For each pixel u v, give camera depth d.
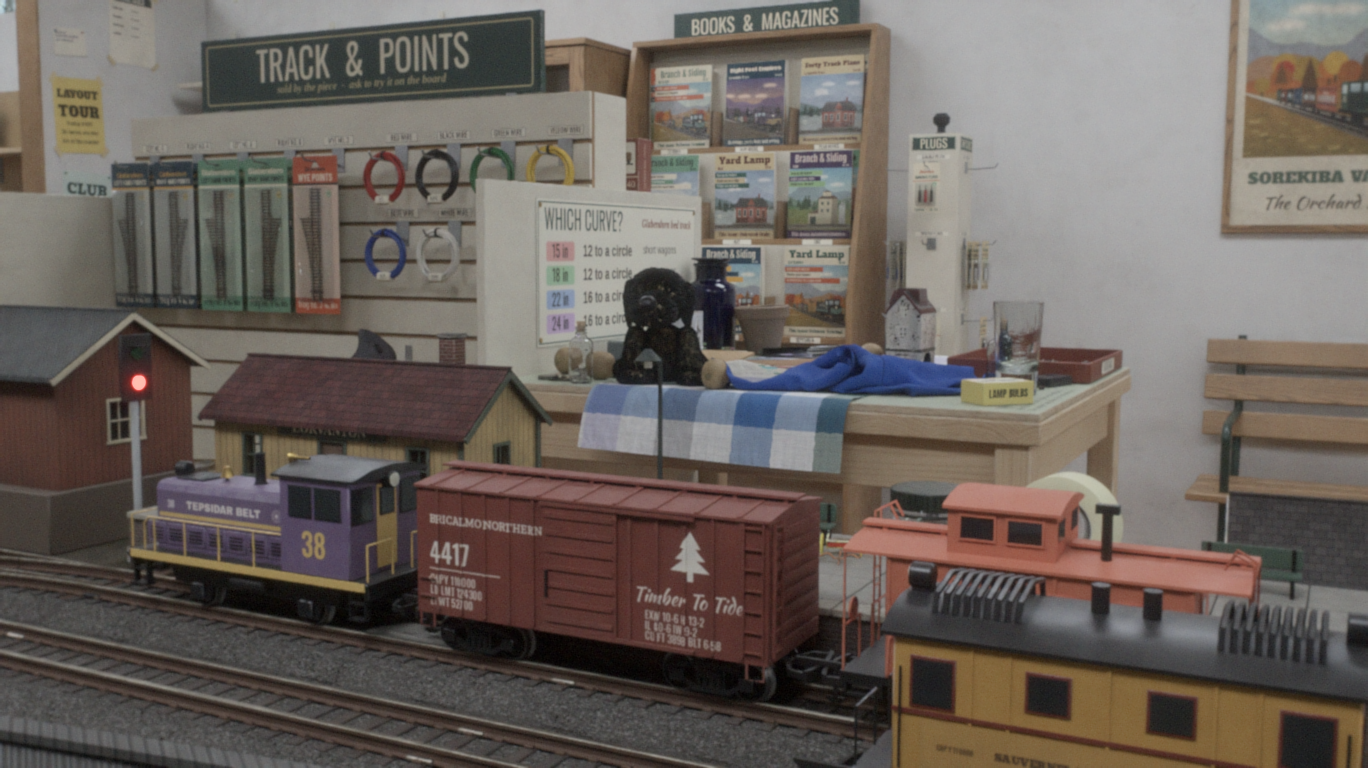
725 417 1.933
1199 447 3.816
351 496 0.674
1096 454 2.430
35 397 0.933
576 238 2.380
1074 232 3.927
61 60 4.871
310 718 0.565
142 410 0.990
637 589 0.597
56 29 4.836
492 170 2.547
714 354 2.426
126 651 0.667
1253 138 3.675
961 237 3.795
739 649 0.574
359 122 2.688
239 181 2.803
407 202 2.649
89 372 0.948
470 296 2.597
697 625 0.584
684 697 0.604
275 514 0.712
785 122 4.234
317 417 0.851
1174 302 3.814
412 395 0.839
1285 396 3.616
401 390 0.846
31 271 2.788
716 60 4.355
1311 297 3.647
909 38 4.107
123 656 0.668
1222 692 0.381
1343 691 0.367
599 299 2.463
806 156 4.108
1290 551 0.663
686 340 2.085
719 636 0.579
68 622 0.751
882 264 4.156
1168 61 3.765
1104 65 3.847
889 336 2.273
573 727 0.593
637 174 2.641
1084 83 3.877
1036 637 0.409
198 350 2.956
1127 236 3.858
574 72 4.218
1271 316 3.698
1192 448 3.825
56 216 2.835
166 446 1.013
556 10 4.687
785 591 0.582
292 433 0.862
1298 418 3.595
